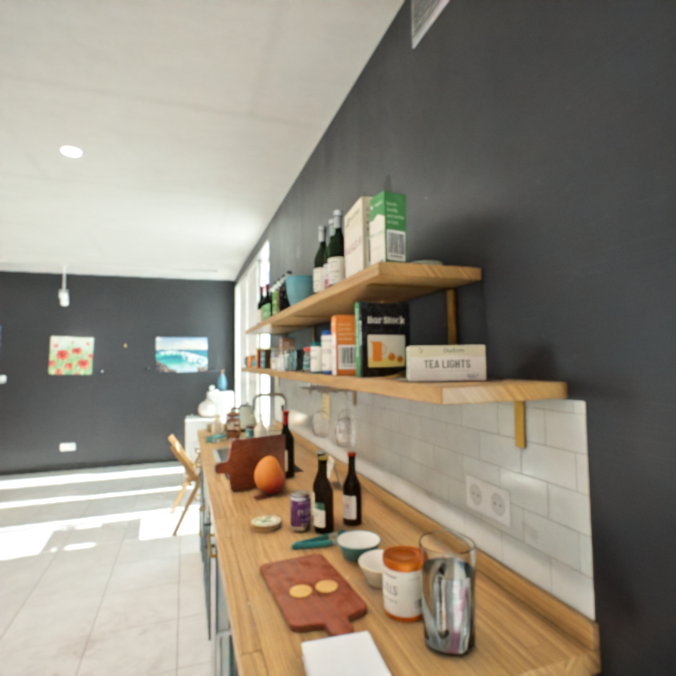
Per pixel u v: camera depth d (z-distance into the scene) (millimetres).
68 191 3251
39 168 2861
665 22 705
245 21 1647
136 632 2406
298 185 3006
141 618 2537
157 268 5863
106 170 2905
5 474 5806
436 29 1358
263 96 2116
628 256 761
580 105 855
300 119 2323
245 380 5687
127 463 6287
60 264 5518
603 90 808
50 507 4519
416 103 1473
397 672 758
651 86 725
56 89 2040
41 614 2592
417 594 907
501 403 1061
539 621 898
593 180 827
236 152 2680
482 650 811
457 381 965
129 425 6335
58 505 4580
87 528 3931
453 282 1169
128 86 2025
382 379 1110
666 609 698
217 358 6790
